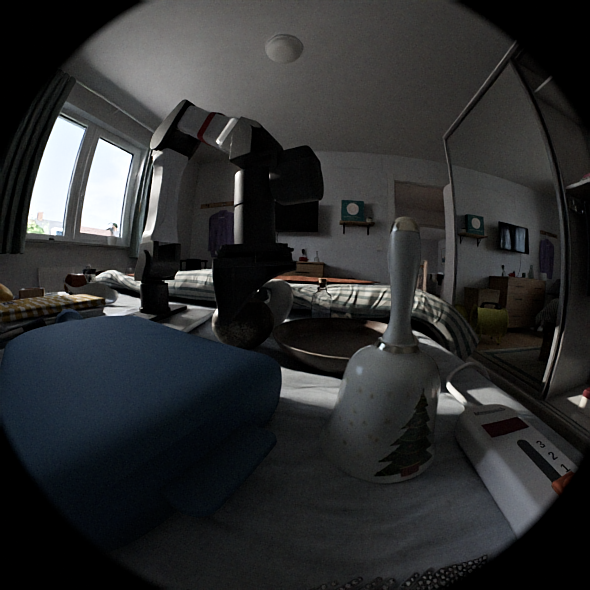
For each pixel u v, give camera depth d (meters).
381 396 0.096
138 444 0.051
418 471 0.086
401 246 0.107
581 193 0.440
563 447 0.054
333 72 1.295
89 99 0.922
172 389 0.085
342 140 2.450
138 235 1.957
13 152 0.414
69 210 1.206
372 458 0.091
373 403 0.097
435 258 8.715
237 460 0.074
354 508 0.071
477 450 0.078
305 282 1.011
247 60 1.145
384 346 0.113
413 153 2.476
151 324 0.196
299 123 2.132
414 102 1.492
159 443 0.057
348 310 0.458
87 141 1.167
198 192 3.112
